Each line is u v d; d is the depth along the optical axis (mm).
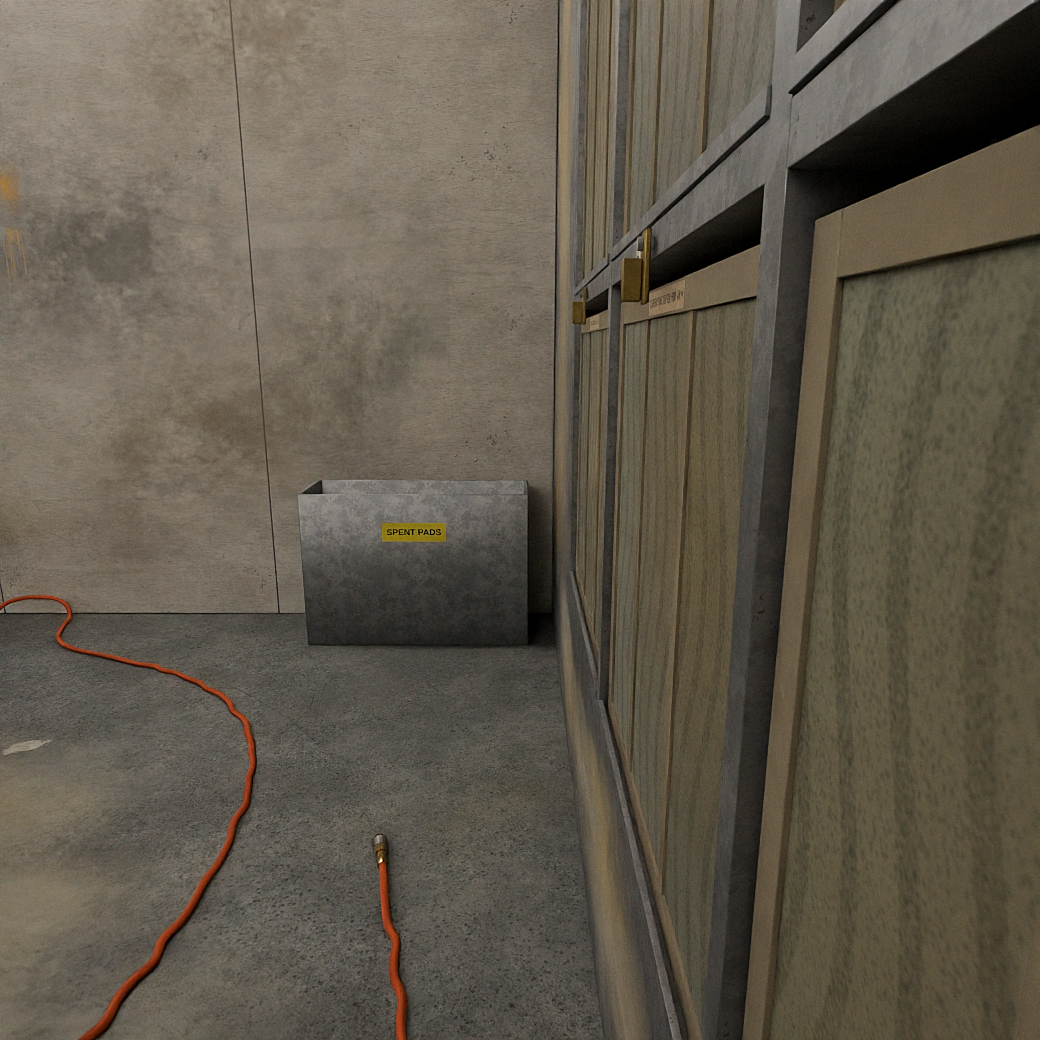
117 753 1721
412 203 2302
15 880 1311
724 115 479
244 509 2530
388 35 2192
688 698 579
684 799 592
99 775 1633
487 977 1112
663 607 680
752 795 396
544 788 1588
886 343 267
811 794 335
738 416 447
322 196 2296
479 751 1733
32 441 2472
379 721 1870
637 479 830
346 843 1411
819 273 317
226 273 2348
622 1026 828
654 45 728
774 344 341
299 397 2441
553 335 2397
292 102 2233
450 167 2278
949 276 228
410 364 2417
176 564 2575
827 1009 317
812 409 324
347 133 2254
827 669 318
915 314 247
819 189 325
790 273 333
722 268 470
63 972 1119
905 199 247
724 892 419
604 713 1036
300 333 2393
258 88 2224
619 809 840
